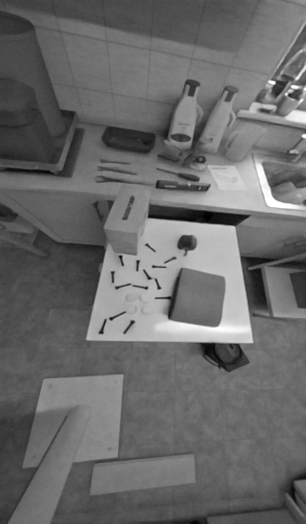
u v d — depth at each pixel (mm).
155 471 928
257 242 1120
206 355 1222
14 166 540
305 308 1187
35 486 577
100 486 879
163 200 651
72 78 641
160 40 537
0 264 1306
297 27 504
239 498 937
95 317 498
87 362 1112
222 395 1131
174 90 664
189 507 898
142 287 542
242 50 550
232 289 590
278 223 829
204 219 1348
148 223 665
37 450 907
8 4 482
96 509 855
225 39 529
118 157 723
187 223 689
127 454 953
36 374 1051
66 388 1032
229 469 981
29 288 1259
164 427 1023
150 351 1186
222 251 652
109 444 952
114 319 502
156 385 1107
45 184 609
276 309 1214
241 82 631
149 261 596
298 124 751
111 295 530
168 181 645
